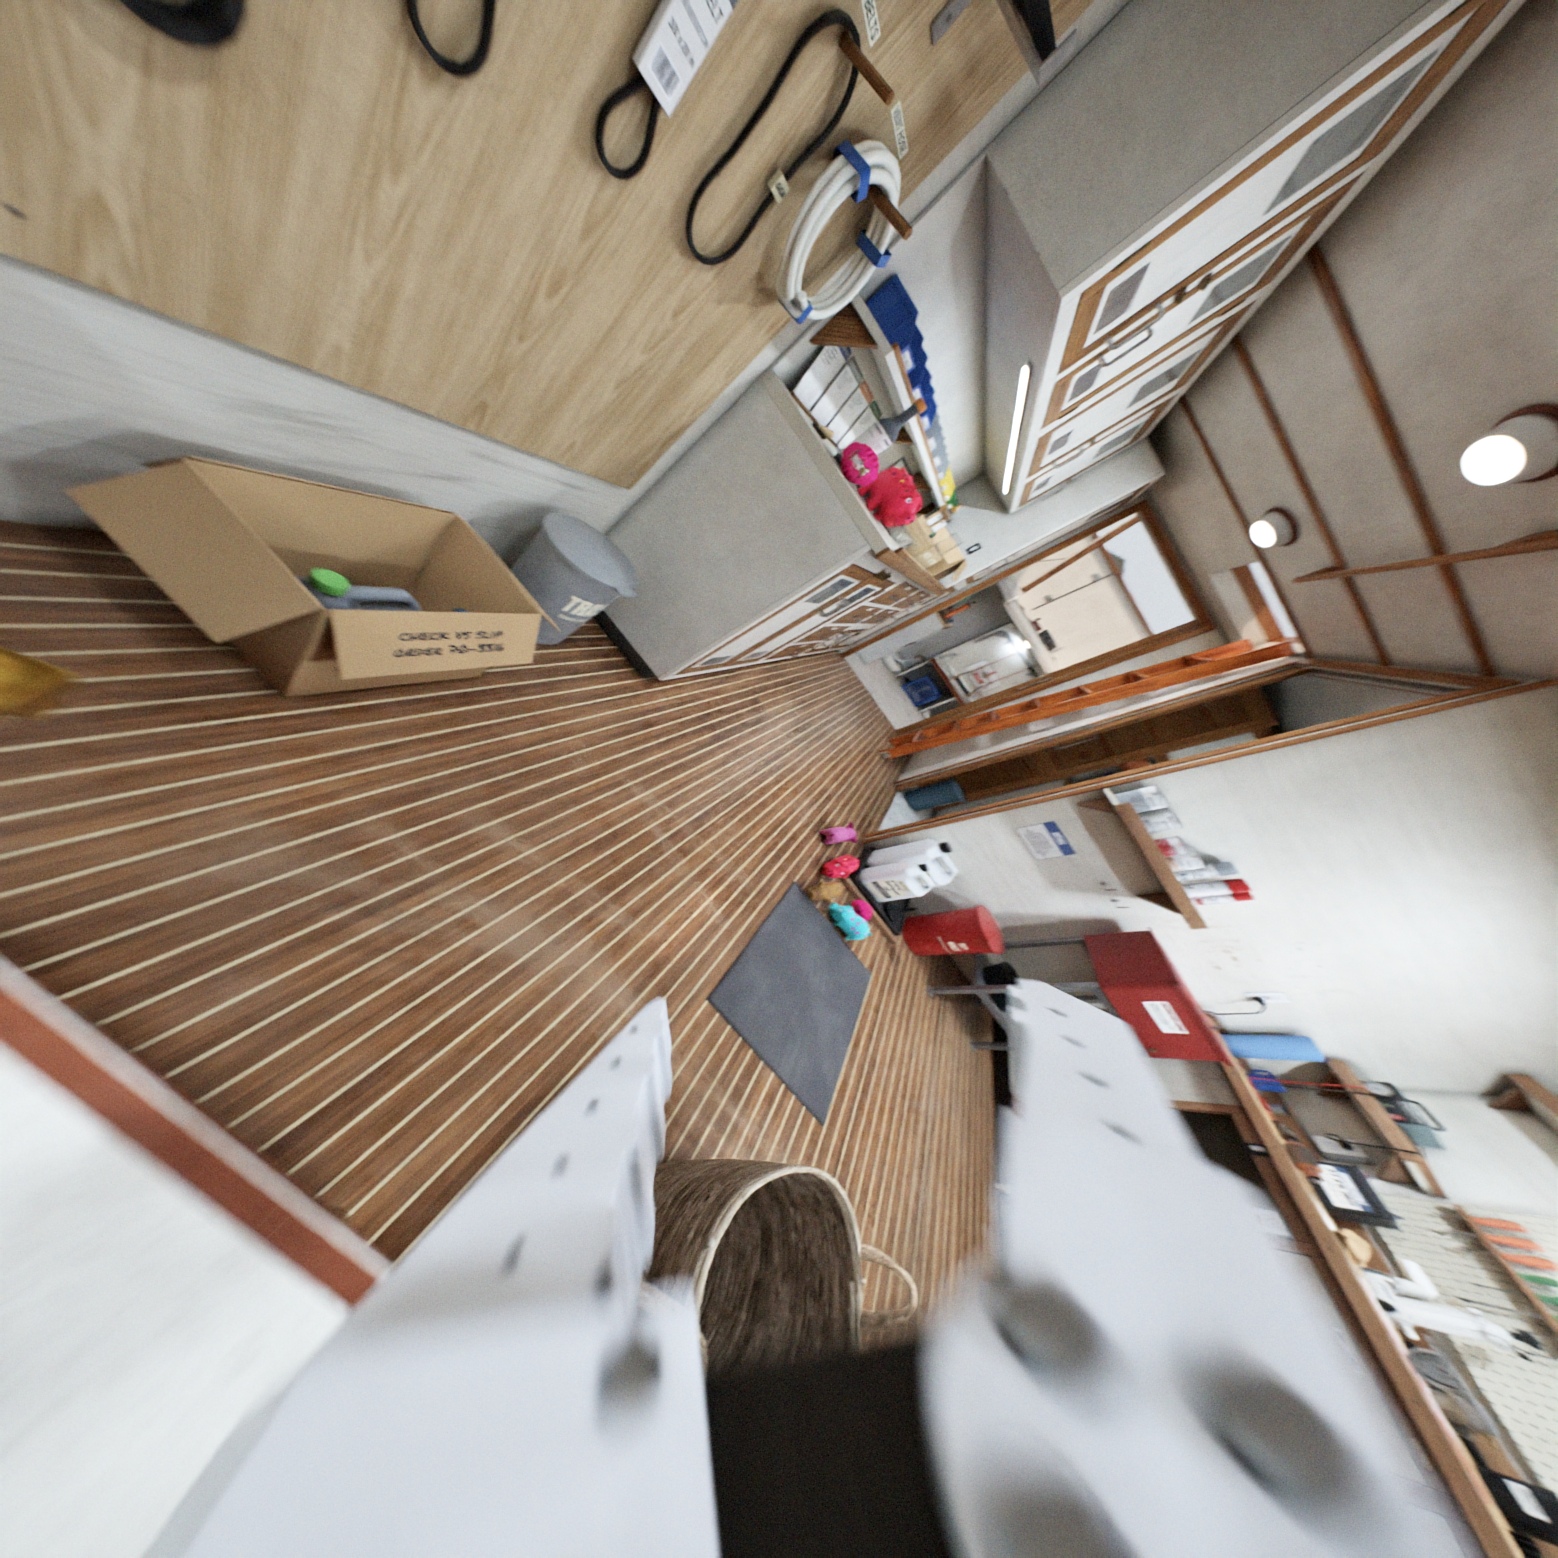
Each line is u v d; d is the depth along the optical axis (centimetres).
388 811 85.4
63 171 41.6
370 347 65.2
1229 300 113.4
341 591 68.9
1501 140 78.1
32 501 66.3
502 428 87.4
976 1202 162.3
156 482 59.4
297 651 72.3
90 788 61.1
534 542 110.0
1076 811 183.9
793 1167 77.4
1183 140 69.9
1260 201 80.9
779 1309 79.1
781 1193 87.8
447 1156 69.7
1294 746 147.0
